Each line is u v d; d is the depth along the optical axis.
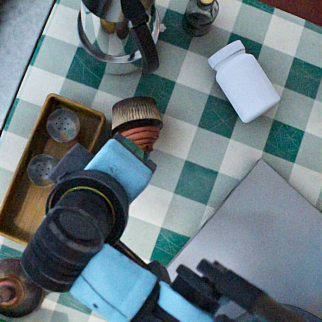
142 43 0.590
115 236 0.497
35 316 0.726
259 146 0.762
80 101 0.753
